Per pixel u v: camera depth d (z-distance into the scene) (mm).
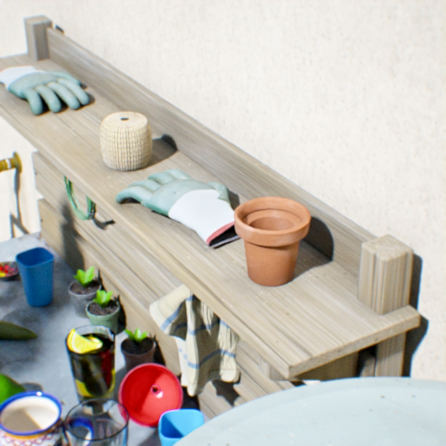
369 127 1115
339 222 1149
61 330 1760
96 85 1688
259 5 1246
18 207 2459
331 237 1173
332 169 1202
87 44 1778
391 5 1026
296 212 1140
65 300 1847
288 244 1105
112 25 1659
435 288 1089
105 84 1652
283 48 1225
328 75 1157
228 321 1094
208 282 1146
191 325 1308
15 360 1683
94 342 1512
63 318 1794
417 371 1162
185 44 1449
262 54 1271
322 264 1179
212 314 1332
